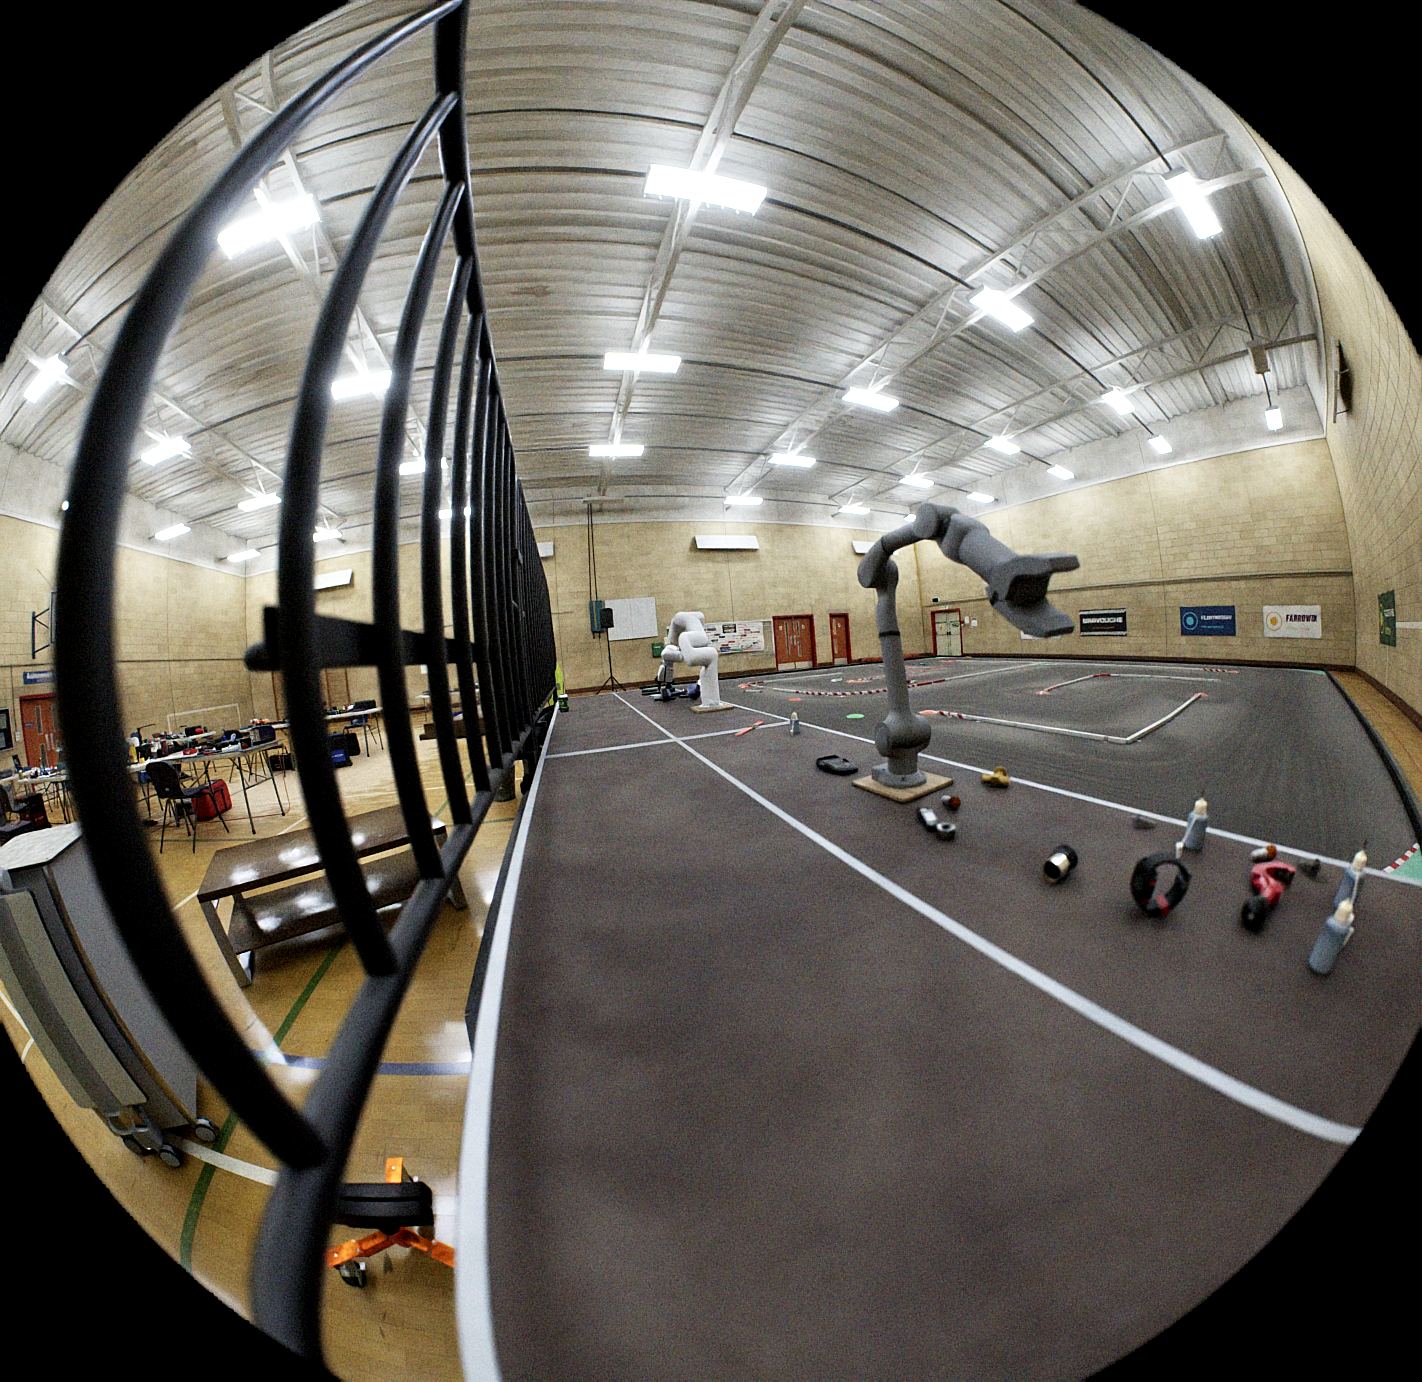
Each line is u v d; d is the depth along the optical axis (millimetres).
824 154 2568
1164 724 3212
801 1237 116
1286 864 209
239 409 4304
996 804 688
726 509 15685
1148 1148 82
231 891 906
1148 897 285
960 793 773
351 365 4920
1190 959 208
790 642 17171
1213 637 7015
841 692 8747
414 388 6243
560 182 2793
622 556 14690
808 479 15302
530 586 1972
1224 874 282
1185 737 2681
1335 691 2356
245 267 1768
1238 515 5552
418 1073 777
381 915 1584
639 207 3460
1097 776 2419
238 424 4683
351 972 1143
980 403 8568
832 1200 139
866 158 2542
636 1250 111
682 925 476
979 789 775
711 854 664
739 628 16127
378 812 1857
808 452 12868
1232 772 1747
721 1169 171
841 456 13065
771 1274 94
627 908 518
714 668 2257
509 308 5046
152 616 5516
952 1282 63
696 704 2558
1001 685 7521
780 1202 143
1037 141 1440
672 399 9101
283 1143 56
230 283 1803
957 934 379
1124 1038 176
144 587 5097
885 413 9778
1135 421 7472
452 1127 629
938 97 1332
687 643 2225
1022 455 11621
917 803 763
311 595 187
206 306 1801
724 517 15751
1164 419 6775
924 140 2044
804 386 8789
